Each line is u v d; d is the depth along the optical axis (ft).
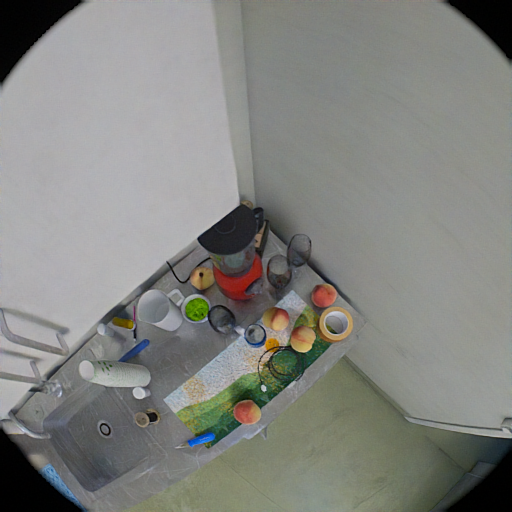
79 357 2.845
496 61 0.602
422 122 1.198
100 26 0.393
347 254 2.815
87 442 2.807
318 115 1.791
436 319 2.209
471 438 4.450
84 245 0.892
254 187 3.478
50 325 0.978
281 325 2.832
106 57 0.481
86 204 0.785
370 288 2.881
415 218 1.733
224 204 1.418
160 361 2.886
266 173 2.990
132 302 3.171
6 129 0.393
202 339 2.997
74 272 0.930
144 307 2.803
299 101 1.821
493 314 1.533
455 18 0.596
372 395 5.270
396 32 0.892
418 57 0.921
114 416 3.038
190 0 0.488
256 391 2.748
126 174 0.837
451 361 2.360
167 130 0.831
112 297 1.237
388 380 4.348
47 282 0.835
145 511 3.957
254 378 2.808
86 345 2.928
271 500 4.284
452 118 1.026
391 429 4.889
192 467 2.362
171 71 0.661
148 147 0.826
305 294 3.193
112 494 2.075
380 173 1.733
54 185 0.636
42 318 0.911
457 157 1.158
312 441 4.908
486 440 4.317
